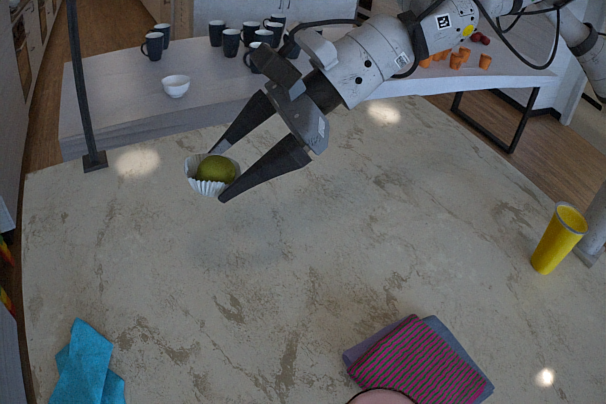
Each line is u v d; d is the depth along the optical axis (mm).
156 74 1434
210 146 880
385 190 829
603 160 3196
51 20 4088
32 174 738
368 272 653
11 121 1785
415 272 663
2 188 1455
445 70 1867
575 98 3407
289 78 380
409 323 538
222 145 474
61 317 502
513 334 572
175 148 861
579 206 2447
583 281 677
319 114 399
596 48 484
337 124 1019
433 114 1153
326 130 407
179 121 1249
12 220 1530
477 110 3408
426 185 862
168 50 1650
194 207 724
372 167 888
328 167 867
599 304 627
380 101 1165
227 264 633
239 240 676
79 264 584
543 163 2847
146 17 4696
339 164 881
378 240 714
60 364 433
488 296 633
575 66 3280
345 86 394
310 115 388
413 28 365
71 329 459
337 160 892
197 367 489
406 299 617
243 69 1525
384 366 485
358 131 1004
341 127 1009
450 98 3508
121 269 593
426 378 473
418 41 370
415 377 473
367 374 477
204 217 708
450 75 1821
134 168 792
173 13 3276
